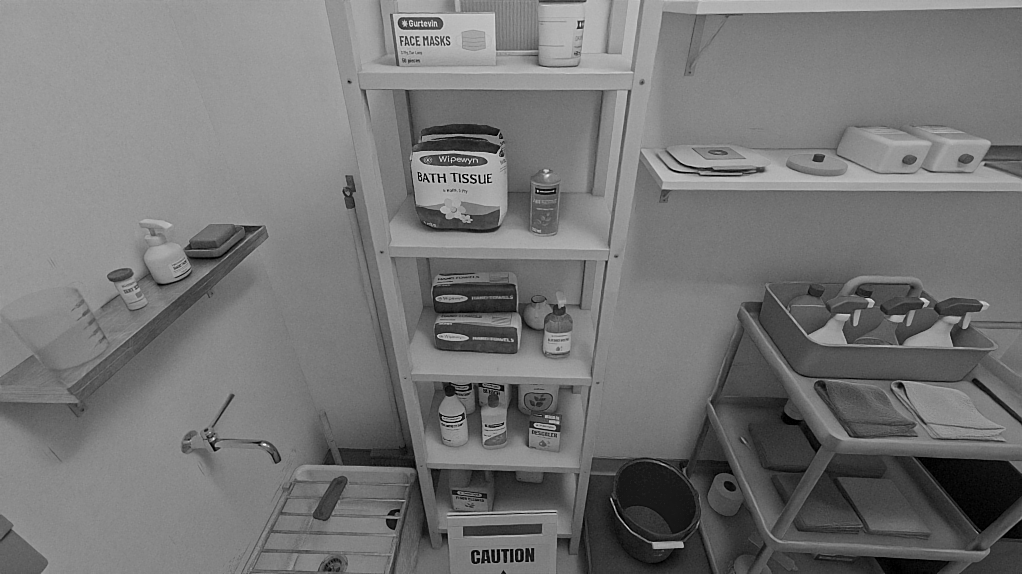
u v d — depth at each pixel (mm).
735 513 1576
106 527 892
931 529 1154
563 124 1120
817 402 1004
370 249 1343
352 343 1555
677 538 1339
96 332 739
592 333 1291
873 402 979
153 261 901
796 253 1293
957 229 1234
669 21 991
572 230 1009
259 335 1376
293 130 1157
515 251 943
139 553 969
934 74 1030
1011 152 1050
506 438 1396
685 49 1020
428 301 1397
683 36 1006
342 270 1389
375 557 1542
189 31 1042
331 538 1597
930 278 1321
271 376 1445
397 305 1032
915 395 993
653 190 1206
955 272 1307
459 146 904
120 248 906
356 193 1245
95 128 853
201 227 1126
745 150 1038
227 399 1145
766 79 1047
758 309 1282
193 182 1097
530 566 1205
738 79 1050
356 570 1508
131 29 927
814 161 985
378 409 1739
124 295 838
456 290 1177
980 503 1405
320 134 1159
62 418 803
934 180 924
